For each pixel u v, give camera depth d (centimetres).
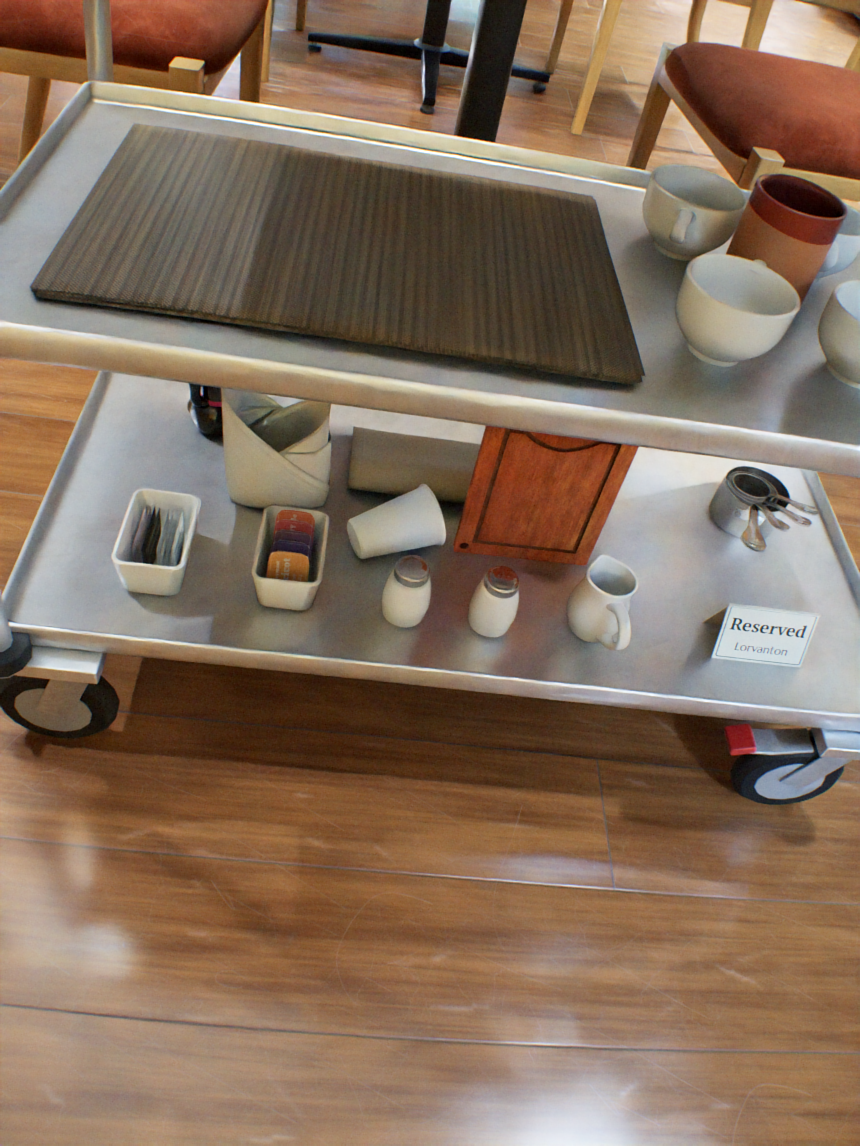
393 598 88.9
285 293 68.9
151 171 78.6
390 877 93.0
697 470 117.5
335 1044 81.4
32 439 127.5
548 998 87.3
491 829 98.5
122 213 73.0
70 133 82.8
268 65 225.7
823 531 113.3
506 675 87.5
